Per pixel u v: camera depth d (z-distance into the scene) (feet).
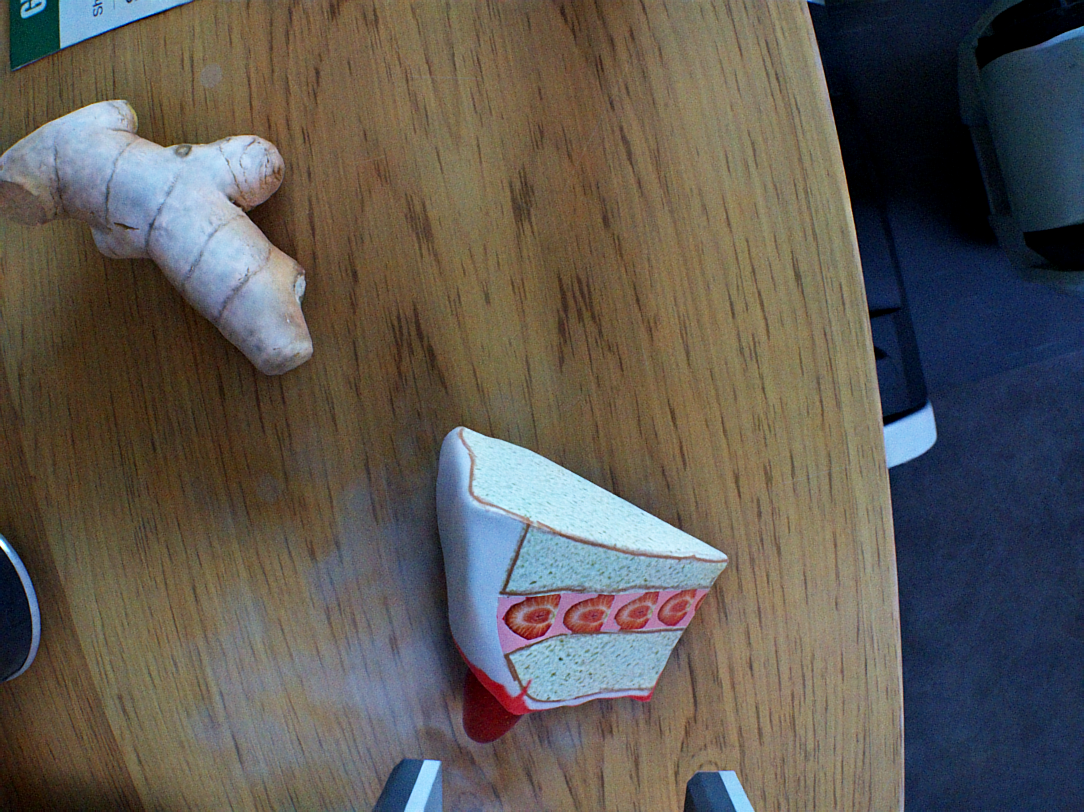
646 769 0.937
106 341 0.910
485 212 0.844
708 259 0.830
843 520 0.863
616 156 0.821
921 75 2.505
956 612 3.376
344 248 0.864
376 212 0.854
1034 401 3.184
